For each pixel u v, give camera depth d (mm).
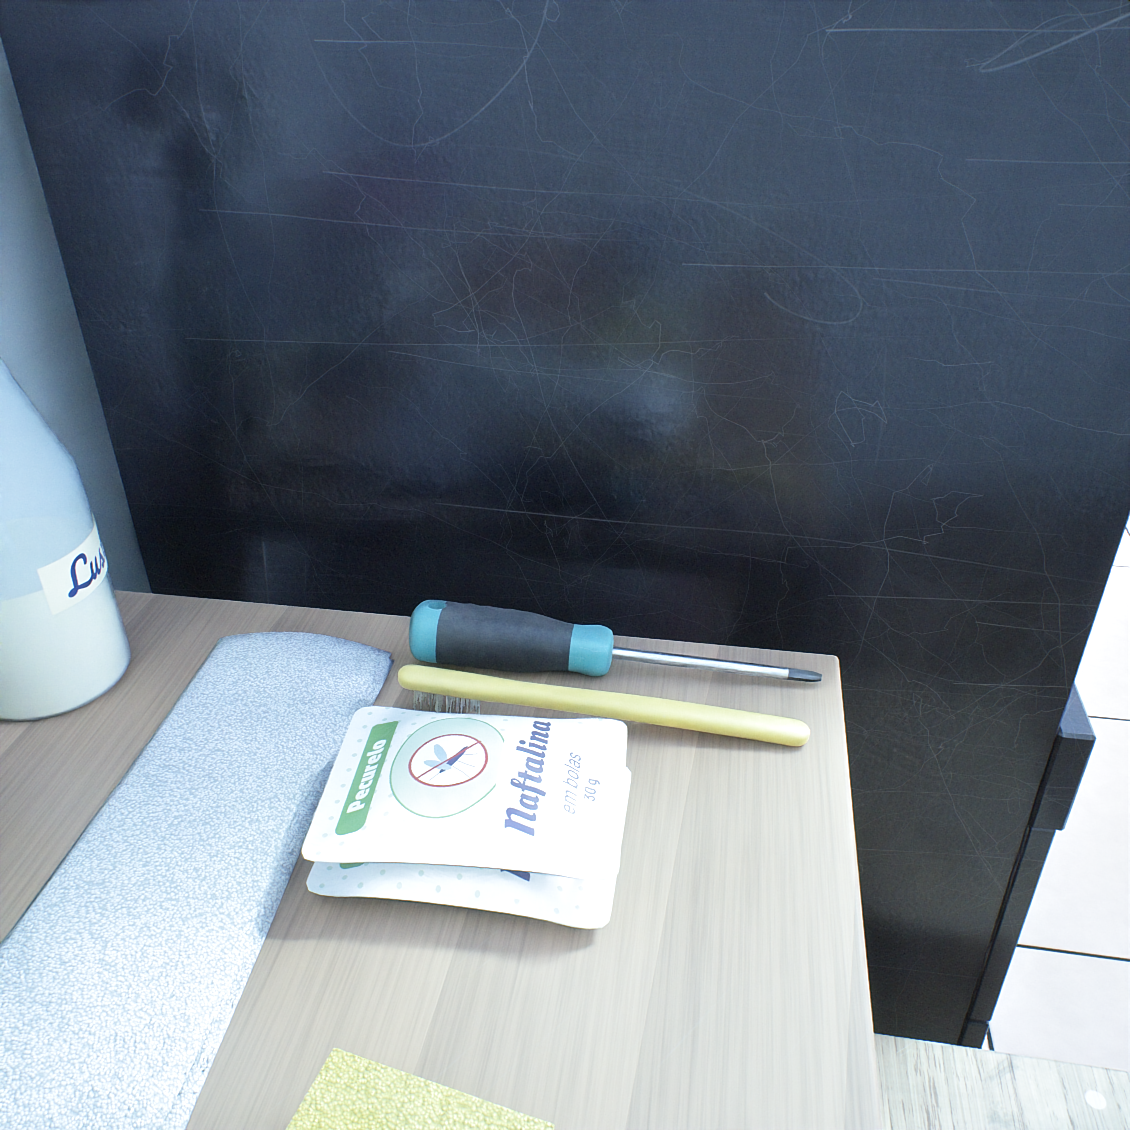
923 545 544
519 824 383
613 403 528
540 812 388
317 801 442
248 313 533
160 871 409
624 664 525
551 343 516
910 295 477
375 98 468
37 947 383
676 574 577
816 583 566
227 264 521
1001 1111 645
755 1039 357
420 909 402
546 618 516
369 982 375
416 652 512
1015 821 634
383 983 375
